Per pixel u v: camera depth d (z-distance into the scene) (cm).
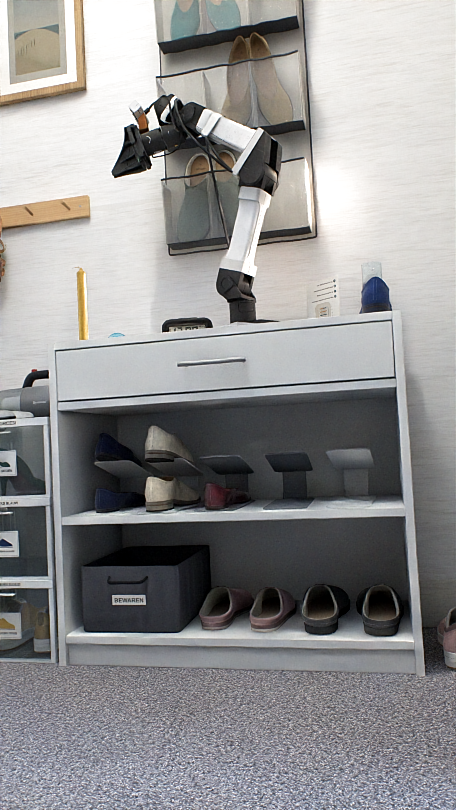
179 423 185.6
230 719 117.6
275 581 177.5
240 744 107.5
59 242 198.7
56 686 139.1
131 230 193.5
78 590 160.3
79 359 154.8
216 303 186.6
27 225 200.6
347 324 142.2
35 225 200.8
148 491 151.9
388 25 178.8
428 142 175.1
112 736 113.1
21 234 201.8
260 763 100.7
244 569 179.6
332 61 182.0
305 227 175.3
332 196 180.3
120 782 97.1
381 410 173.1
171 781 96.6
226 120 161.5
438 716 114.3
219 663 145.1
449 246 172.7
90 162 197.5
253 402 163.9
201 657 146.1
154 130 170.4
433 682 130.3
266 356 144.6
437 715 114.8
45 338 198.4
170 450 157.4
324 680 134.5
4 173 204.1
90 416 173.0
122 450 163.2
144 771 100.1
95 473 173.7
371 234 177.4
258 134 154.3
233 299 158.5
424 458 171.8
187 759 103.2
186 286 188.8
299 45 183.2
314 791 91.8
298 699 125.2
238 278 157.6
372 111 178.8
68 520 154.0
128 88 195.7
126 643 149.1
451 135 173.8
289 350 143.5
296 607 167.9
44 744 111.3
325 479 175.6
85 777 99.2
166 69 191.8
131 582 149.4
